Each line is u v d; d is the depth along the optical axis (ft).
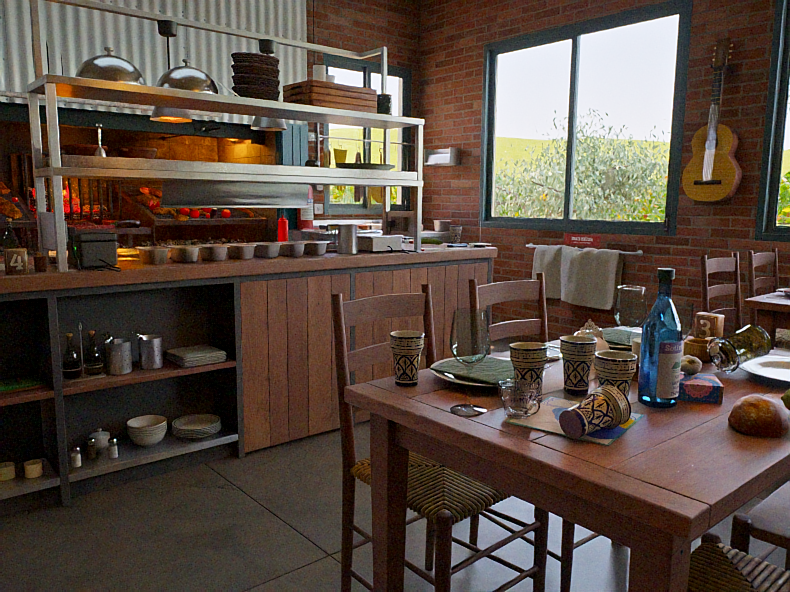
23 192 16.478
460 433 3.919
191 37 15.076
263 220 17.639
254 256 10.196
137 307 9.215
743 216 13.241
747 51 12.906
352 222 18.947
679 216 14.260
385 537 4.845
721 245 13.621
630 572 3.268
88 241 8.177
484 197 18.593
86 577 6.599
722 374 5.268
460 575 6.695
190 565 6.831
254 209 18.316
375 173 10.675
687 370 4.653
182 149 19.029
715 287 10.684
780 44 12.471
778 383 5.018
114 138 17.771
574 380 4.652
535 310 17.493
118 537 7.385
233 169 9.043
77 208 16.221
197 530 7.555
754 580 4.032
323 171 10.012
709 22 13.416
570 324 16.676
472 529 7.168
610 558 7.042
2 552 7.052
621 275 15.446
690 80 13.816
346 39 18.188
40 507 8.082
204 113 15.254
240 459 9.637
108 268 8.051
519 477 3.868
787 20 12.458
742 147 13.140
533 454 3.558
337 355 5.700
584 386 4.662
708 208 13.758
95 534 7.443
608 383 4.121
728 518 7.961
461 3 18.527
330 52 11.703
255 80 9.376
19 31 12.879
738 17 12.981
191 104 9.036
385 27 19.027
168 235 19.061
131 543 7.259
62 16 13.324
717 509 3.036
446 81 19.252
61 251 7.740
